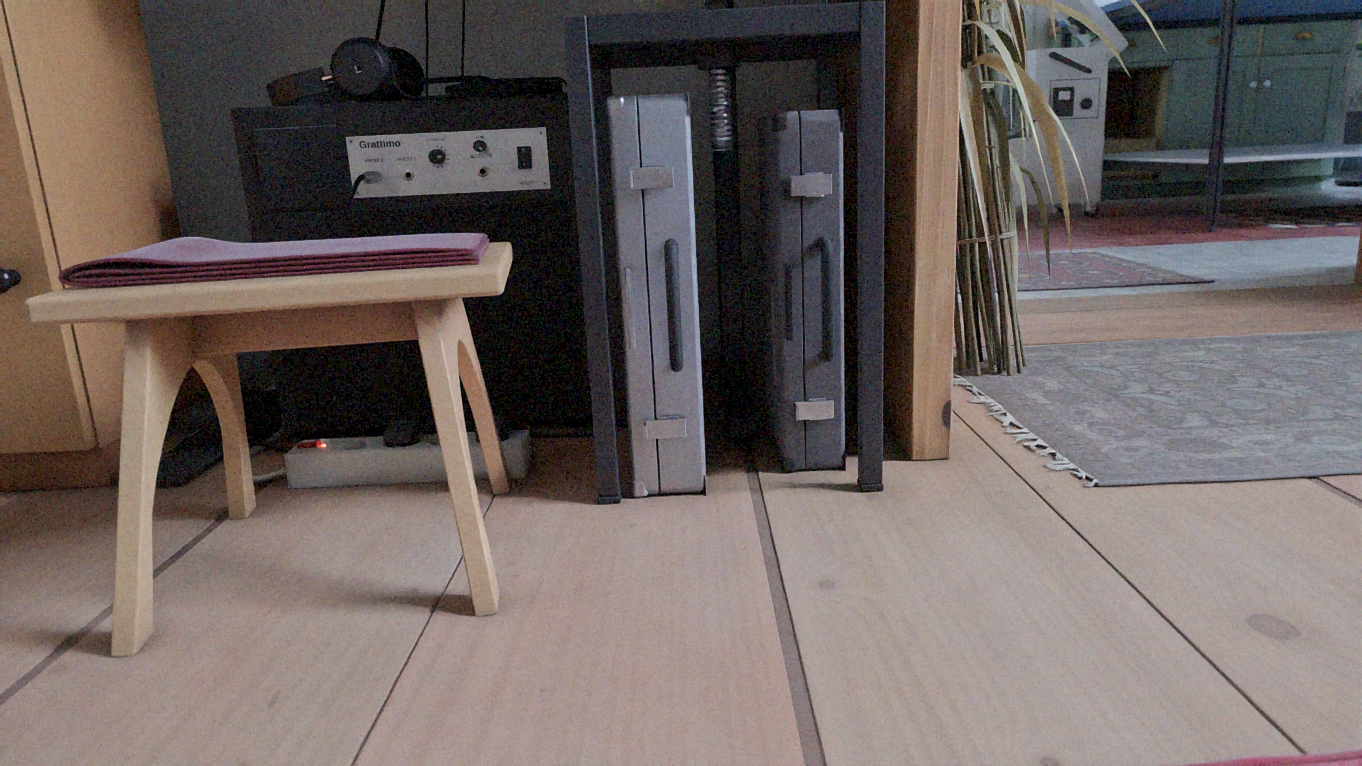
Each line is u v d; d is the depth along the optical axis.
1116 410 1.174
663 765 0.552
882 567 0.792
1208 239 2.855
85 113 1.068
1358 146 3.539
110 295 0.681
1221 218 3.412
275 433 1.246
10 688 0.673
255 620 0.752
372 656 0.689
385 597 0.781
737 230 1.259
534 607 0.751
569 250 1.157
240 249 0.818
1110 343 1.543
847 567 0.795
